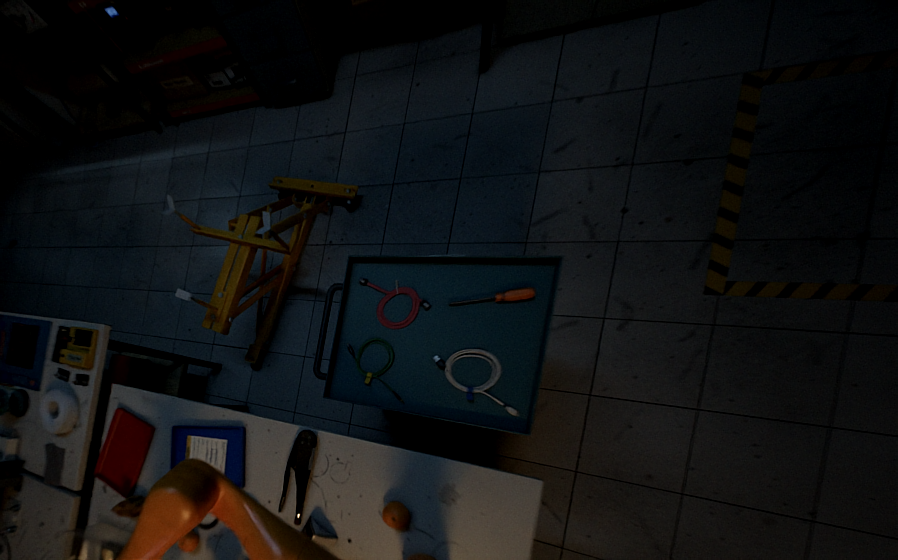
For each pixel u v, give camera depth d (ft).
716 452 3.876
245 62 5.798
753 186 3.906
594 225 4.469
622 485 4.180
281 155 6.463
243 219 4.802
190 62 6.333
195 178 7.281
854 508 3.456
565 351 4.500
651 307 4.187
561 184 4.646
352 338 3.004
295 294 6.142
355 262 3.041
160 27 6.017
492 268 2.603
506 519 2.412
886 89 3.562
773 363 3.748
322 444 2.991
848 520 3.466
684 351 4.041
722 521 3.820
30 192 9.724
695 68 4.177
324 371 5.821
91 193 8.634
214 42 5.549
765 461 3.721
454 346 2.672
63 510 4.382
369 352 2.935
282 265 5.960
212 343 6.802
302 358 6.001
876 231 3.523
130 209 8.021
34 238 9.490
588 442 4.340
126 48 6.346
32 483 4.674
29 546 4.606
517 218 4.827
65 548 4.332
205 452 3.461
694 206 4.094
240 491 1.849
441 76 5.382
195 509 1.639
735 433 3.827
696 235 4.069
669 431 4.045
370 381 2.915
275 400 6.155
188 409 3.607
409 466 2.693
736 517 3.779
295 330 6.092
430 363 2.733
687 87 4.195
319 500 2.967
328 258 5.935
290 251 4.439
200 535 3.436
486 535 2.453
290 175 6.354
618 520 4.172
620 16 4.513
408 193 5.462
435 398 2.701
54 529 4.427
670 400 4.060
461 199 5.140
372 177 5.718
